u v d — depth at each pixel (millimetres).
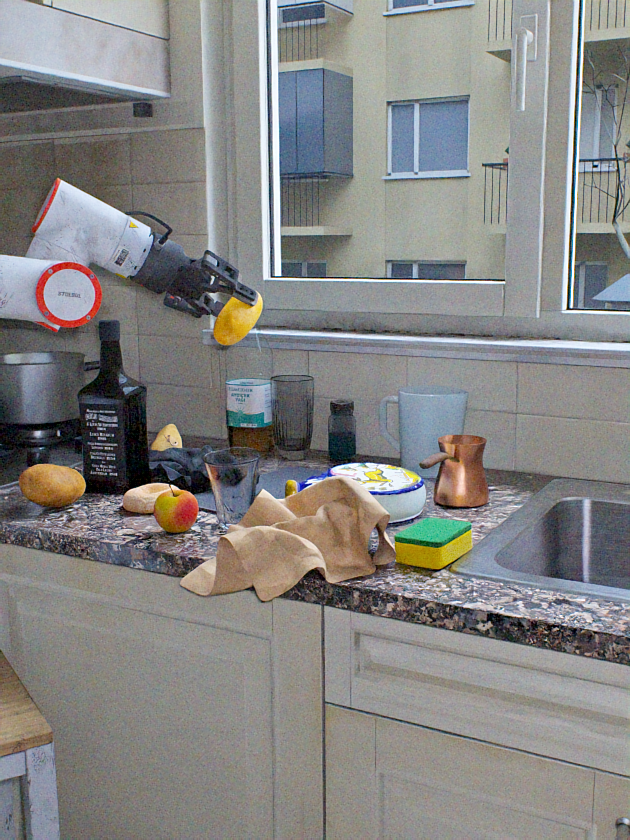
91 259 1300
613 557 1456
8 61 1480
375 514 1129
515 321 1668
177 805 1352
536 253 1609
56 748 1450
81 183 1979
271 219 1868
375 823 1196
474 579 1125
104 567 1339
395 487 1355
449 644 1104
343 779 1207
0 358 1948
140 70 1751
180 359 1936
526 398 1610
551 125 1584
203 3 1784
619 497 1463
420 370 1693
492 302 1659
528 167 1591
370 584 1112
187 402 1946
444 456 1347
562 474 1603
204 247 1863
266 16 1799
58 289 1159
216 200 1873
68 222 1259
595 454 1571
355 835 1213
